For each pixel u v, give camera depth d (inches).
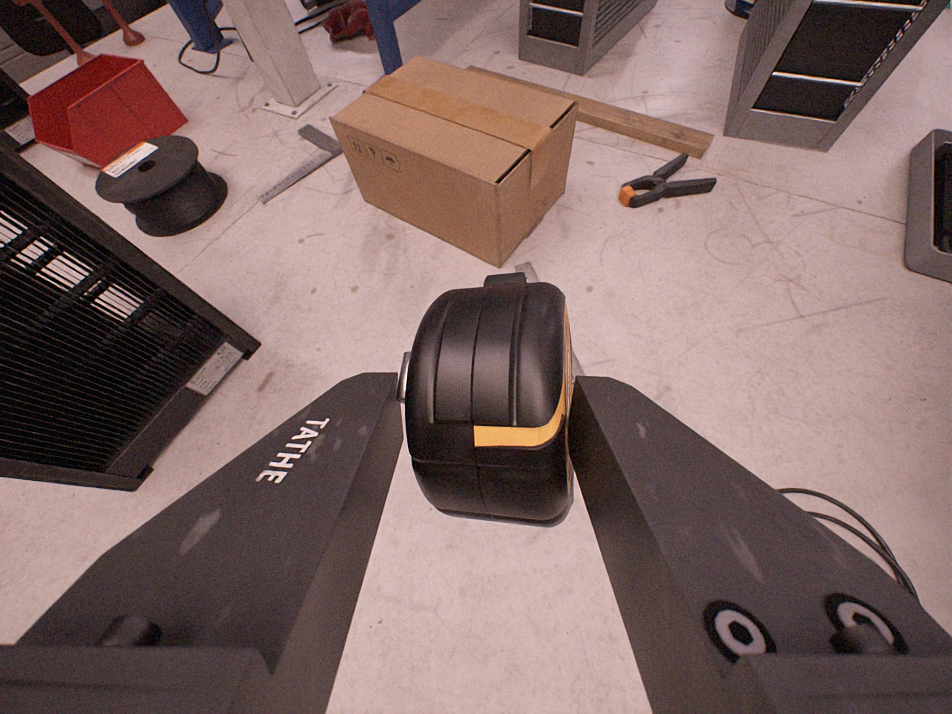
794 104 22.68
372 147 19.62
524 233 21.66
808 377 16.87
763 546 2.21
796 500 14.54
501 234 19.11
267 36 27.14
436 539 14.96
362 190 24.07
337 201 25.44
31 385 12.71
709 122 26.30
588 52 29.13
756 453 15.51
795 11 19.08
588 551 14.32
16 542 16.20
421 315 20.29
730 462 2.88
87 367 14.29
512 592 13.89
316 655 2.04
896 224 20.64
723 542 2.23
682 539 2.24
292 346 20.01
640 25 33.97
